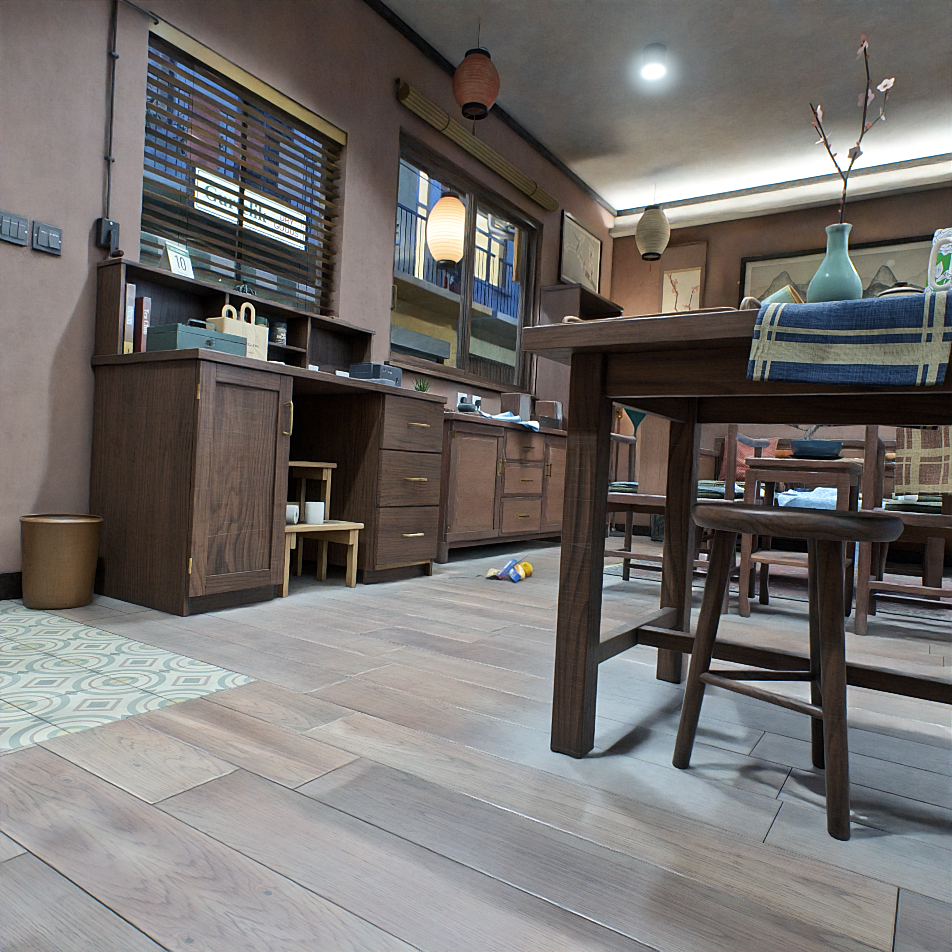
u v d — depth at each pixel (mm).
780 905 817
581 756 1198
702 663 1166
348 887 806
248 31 2840
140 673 1536
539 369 4963
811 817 1037
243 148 2966
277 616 2152
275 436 2316
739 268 5419
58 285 2282
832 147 4674
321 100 3179
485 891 812
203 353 2058
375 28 3449
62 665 1566
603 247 5841
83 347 2356
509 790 1068
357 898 787
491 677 1639
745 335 1012
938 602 2600
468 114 3579
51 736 1182
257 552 2278
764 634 2267
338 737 1237
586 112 4377
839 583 1012
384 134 3539
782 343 967
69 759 1099
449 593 2694
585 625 1195
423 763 1148
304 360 2986
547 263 5041
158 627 1944
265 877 817
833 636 1004
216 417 2124
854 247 4965
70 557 2097
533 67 3923
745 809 1050
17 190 2171
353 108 3349
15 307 2181
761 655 1310
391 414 2787
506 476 3910
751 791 1113
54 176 2257
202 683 1490
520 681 1620
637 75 3949
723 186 5368
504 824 965
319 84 3165
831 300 1055
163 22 2547
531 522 4180
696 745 1291
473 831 943
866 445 2333
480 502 3712
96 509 2355
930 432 2208
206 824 927
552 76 4001
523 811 1005
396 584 2831
